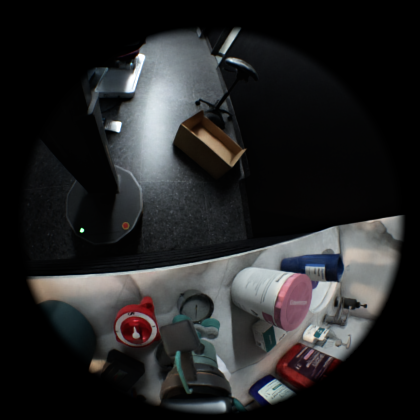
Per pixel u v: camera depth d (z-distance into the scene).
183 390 0.072
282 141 1.151
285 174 1.065
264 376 0.322
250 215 1.495
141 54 1.209
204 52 2.000
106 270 0.363
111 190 0.798
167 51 1.558
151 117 1.280
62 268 0.362
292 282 0.205
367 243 0.533
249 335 0.323
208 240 1.356
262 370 0.322
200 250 0.839
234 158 1.578
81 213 0.714
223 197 1.503
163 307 0.250
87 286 0.194
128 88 1.108
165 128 1.335
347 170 0.620
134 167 1.150
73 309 0.159
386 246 0.431
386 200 0.432
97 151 0.417
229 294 0.317
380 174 0.444
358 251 0.581
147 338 0.176
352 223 0.619
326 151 0.722
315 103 0.767
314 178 0.840
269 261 0.387
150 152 1.233
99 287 0.205
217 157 1.214
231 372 0.278
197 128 1.505
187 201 1.326
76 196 0.708
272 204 1.223
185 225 1.283
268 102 1.186
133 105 1.201
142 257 0.714
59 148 0.306
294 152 0.954
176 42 1.716
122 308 0.195
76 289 0.182
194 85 1.636
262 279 0.260
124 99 1.158
